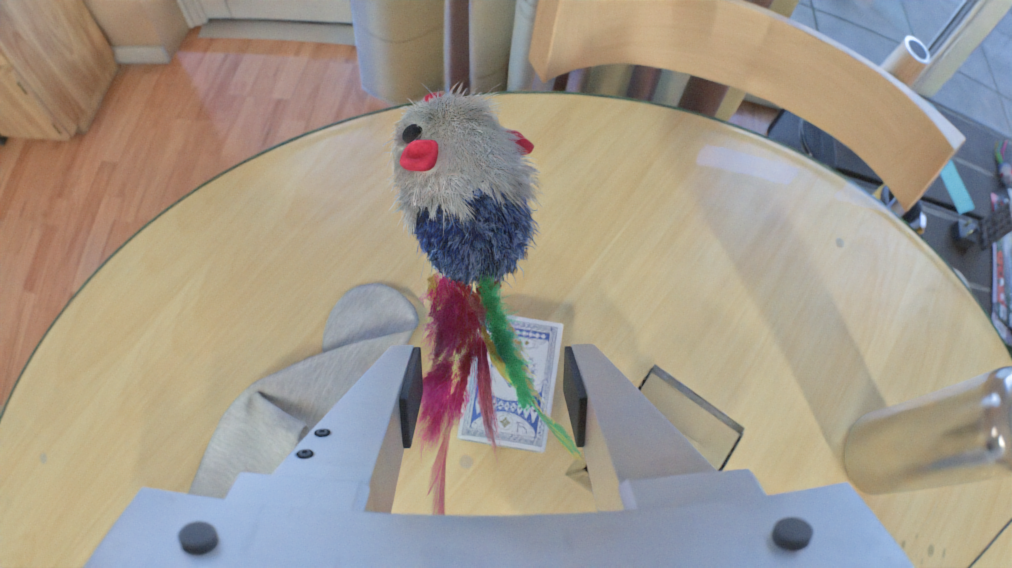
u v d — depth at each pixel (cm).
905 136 56.2
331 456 11.1
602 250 49.0
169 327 44.7
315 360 42.2
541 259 48.5
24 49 99.1
